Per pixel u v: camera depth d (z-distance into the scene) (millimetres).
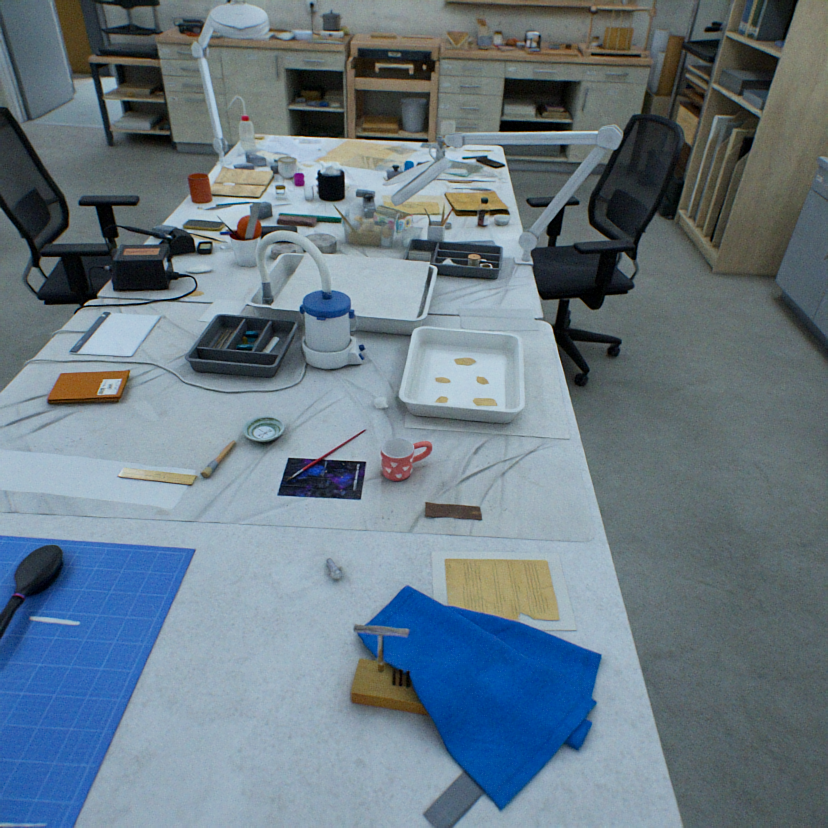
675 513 2535
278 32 5902
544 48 5572
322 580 1272
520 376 1759
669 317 3810
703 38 5936
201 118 5822
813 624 2152
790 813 1693
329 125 6439
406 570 1298
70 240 4386
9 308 3630
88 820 930
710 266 4403
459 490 1483
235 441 1581
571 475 1537
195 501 1428
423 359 1909
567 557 1339
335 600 1236
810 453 2856
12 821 924
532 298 2256
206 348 1848
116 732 1028
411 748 1022
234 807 948
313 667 1125
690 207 4833
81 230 4526
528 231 2443
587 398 3130
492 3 5826
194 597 1231
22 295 3754
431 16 5914
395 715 1062
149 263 2149
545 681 1094
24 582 1201
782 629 2132
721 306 3941
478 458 1575
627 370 3340
